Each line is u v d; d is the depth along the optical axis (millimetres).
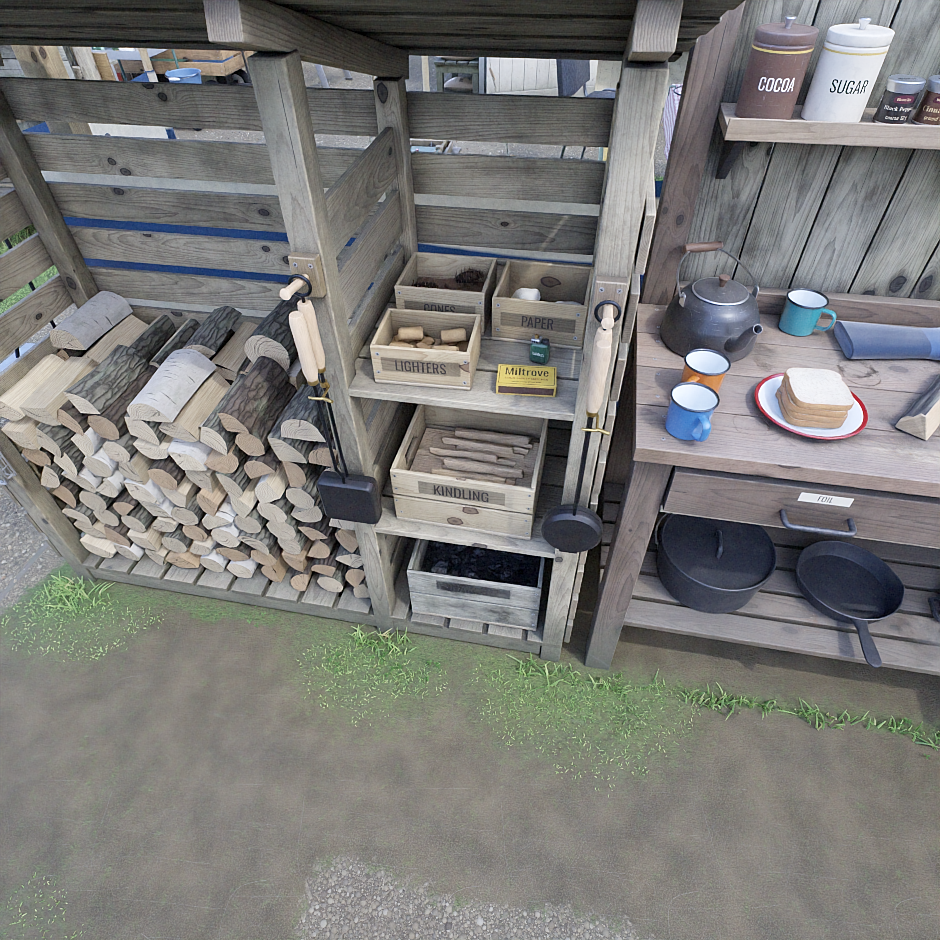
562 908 1356
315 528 1626
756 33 1034
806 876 1390
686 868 1405
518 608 1663
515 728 1636
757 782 1531
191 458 1500
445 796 1521
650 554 1711
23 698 1719
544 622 1747
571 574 1459
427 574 1629
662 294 1447
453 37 1051
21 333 1674
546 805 1503
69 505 1796
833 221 1292
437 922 1342
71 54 3371
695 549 1568
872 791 1512
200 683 1741
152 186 1746
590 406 991
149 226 1840
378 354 1150
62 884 1404
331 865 1421
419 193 1452
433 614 1763
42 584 1990
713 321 1240
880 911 1342
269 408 1470
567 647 1800
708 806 1495
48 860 1438
